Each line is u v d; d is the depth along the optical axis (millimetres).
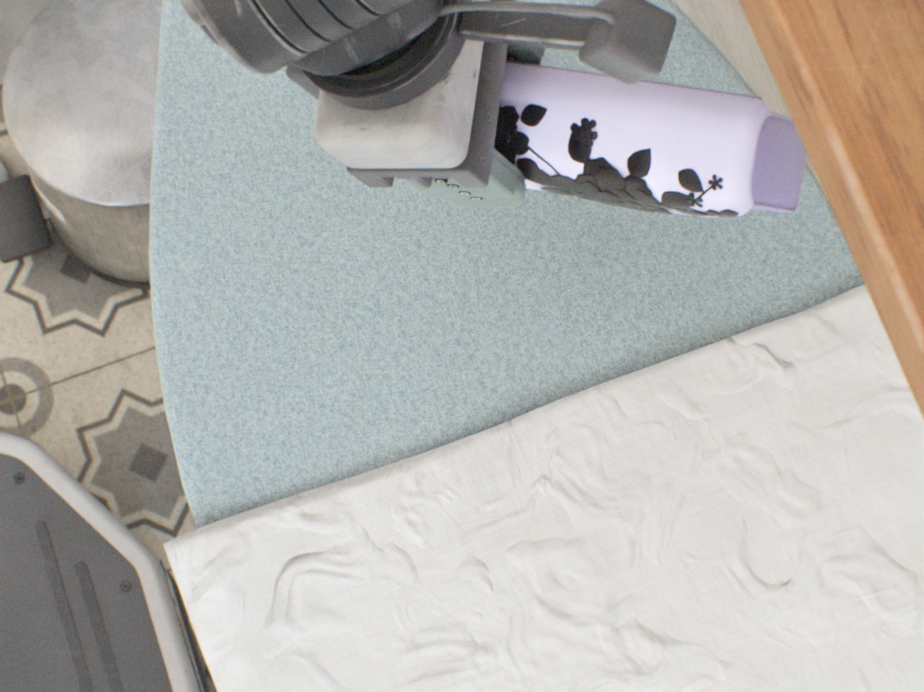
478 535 981
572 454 992
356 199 1020
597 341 1010
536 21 731
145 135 1649
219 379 994
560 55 1045
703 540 987
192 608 966
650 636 974
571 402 997
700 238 1026
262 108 1028
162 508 1857
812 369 1009
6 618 1566
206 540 970
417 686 962
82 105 1651
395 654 965
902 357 533
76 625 1569
